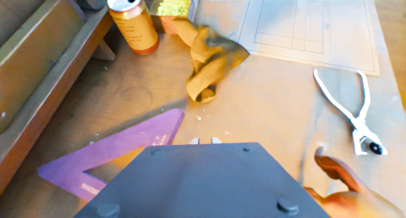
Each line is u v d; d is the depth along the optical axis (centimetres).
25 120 25.1
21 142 23.5
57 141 32.4
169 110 34.1
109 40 43.3
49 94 25.9
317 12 44.0
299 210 5.5
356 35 40.1
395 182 26.9
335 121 31.6
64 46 30.5
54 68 29.1
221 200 6.1
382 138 29.9
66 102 36.0
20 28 25.6
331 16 43.2
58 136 32.8
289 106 33.3
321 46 39.2
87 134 32.7
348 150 29.3
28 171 30.2
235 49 37.4
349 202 16.6
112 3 31.8
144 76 38.0
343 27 41.4
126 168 8.9
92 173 29.6
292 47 39.4
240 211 5.5
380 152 27.6
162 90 36.2
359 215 15.7
